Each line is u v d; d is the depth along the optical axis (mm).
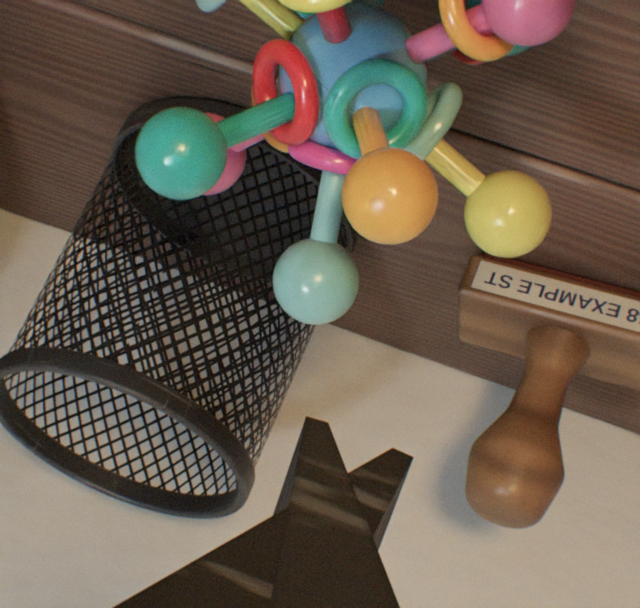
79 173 566
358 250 543
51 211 596
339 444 572
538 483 476
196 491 561
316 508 100
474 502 481
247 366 585
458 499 564
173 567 548
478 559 554
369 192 341
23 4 496
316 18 377
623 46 418
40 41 509
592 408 573
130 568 547
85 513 555
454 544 556
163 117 359
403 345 584
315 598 92
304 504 100
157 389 453
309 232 537
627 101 435
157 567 547
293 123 373
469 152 477
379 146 358
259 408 522
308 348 590
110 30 491
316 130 378
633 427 573
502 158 474
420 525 559
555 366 498
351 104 371
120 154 508
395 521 559
